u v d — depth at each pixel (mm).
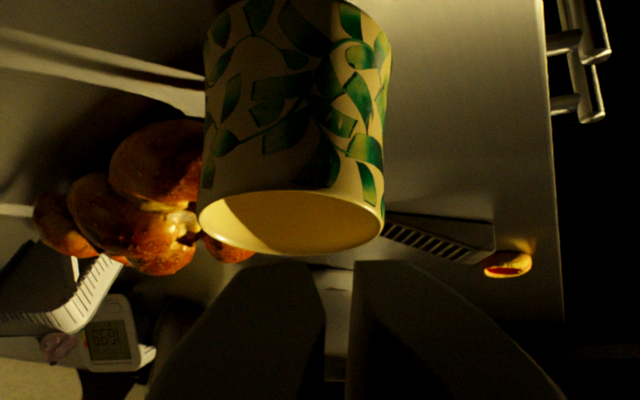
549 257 605
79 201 377
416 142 377
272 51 229
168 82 319
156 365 883
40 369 805
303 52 229
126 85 323
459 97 326
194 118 355
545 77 308
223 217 265
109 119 359
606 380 1779
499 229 529
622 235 2014
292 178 208
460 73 305
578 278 2019
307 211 288
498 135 366
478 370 89
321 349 102
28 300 488
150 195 340
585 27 431
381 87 252
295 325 100
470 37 277
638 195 2043
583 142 1734
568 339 1957
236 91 230
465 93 322
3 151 404
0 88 329
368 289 113
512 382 86
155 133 332
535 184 434
